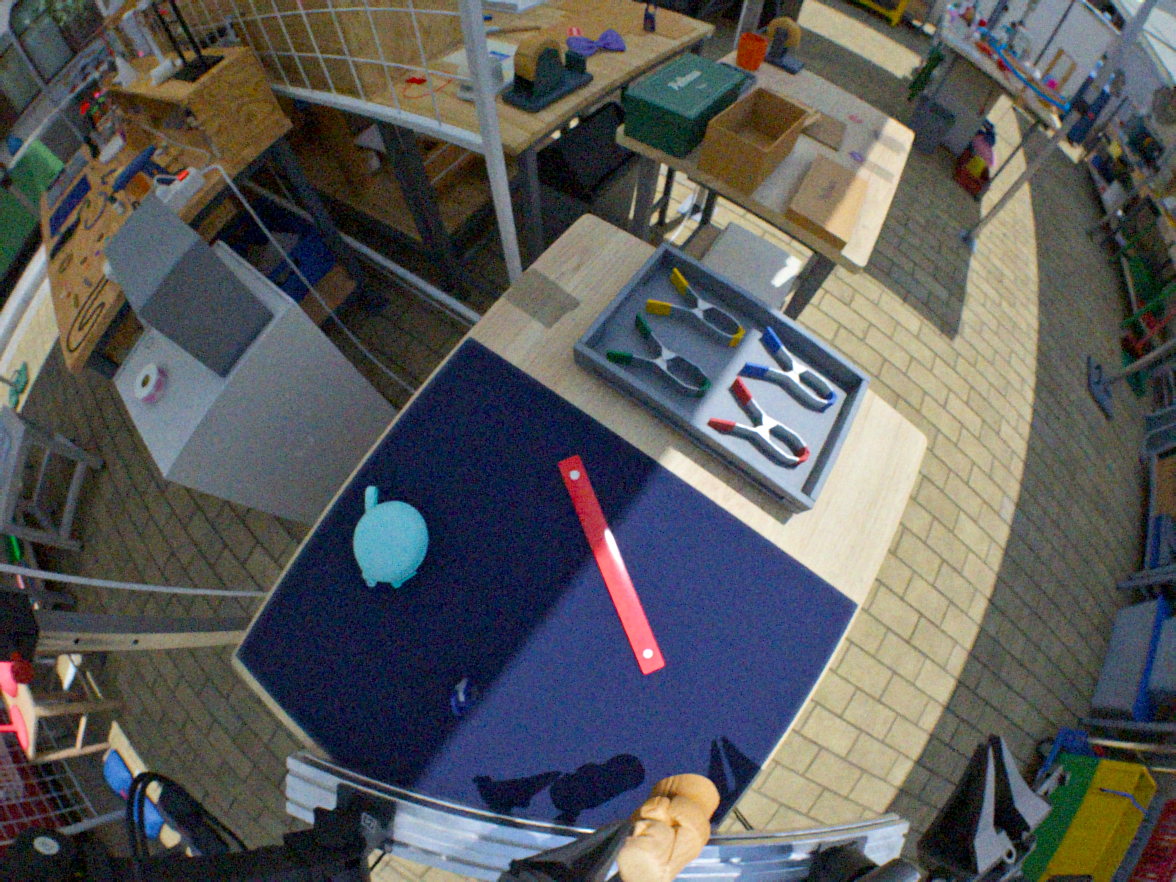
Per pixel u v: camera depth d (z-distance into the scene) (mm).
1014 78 1045
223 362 590
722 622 472
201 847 789
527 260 1430
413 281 1196
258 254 1206
